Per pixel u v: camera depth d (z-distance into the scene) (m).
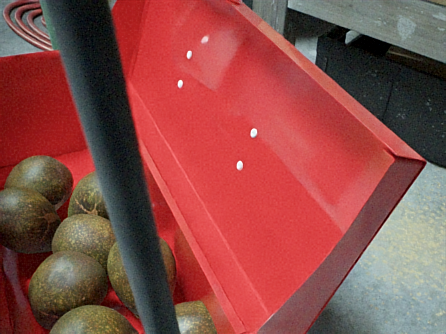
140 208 0.076
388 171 0.258
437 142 0.730
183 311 0.421
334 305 0.546
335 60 0.743
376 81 0.725
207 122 0.479
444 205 0.691
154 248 0.084
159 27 0.568
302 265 0.364
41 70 0.591
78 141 0.685
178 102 0.532
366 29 0.653
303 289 0.308
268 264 0.401
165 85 0.559
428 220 0.665
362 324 0.531
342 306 0.546
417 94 0.700
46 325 0.457
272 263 0.396
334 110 0.331
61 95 0.626
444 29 0.592
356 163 0.315
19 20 0.972
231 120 0.441
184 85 0.518
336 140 0.330
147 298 0.091
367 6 0.633
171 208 0.404
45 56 0.581
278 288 0.390
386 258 0.606
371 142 0.304
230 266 0.431
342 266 0.313
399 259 0.607
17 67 0.574
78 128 0.671
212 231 0.462
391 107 0.738
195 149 0.502
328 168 0.337
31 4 1.035
